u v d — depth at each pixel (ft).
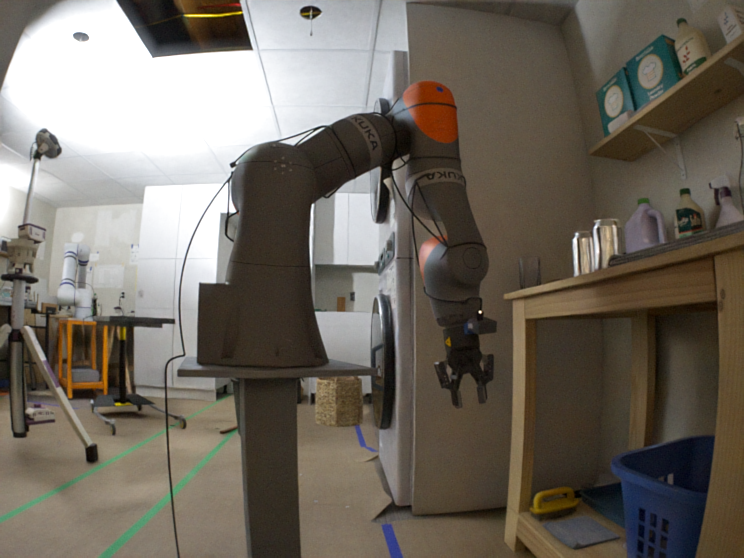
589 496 3.663
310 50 6.687
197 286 12.850
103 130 8.936
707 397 3.121
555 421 4.895
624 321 4.604
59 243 14.663
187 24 6.409
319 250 14.253
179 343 12.606
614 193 4.783
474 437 4.812
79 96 7.256
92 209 14.919
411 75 5.300
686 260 1.727
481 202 5.149
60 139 9.028
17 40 2.472
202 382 12.520
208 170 12.180
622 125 3.618
